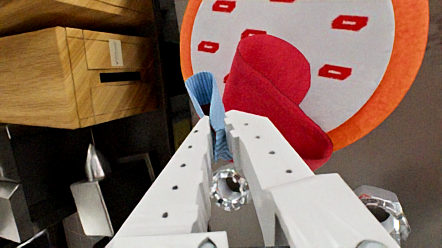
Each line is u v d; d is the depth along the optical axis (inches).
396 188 9.34
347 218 2.07
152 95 18.37
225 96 6.61
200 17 6.98
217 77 7.11
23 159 20.23
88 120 13.78
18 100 14.86
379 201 8.85
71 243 28.62
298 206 2.22
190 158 3.56
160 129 19.25
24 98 14.51
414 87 8.50
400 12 5.07
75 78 12.97
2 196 16.71
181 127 35.55
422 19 5.01
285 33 6.06
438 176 8.71
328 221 2.07
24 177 20.24
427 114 8.49
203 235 2.28
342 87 5.73
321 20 5.66
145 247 2.26
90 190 15.76
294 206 2.22
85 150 22.66
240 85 6.23
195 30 7.14
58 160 22.65
